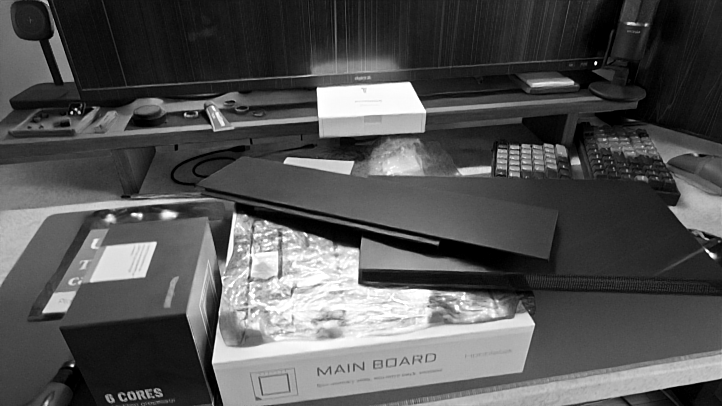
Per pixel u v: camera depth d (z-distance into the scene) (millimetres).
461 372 456
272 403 441
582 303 548
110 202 744
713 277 466
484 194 597
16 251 642
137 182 759
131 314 364
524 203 579
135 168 756
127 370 388
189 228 458
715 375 493
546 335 509
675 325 519
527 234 497
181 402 418
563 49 808
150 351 380
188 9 679
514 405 459
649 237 521
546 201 583
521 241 486
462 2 739
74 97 790
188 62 717
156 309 368
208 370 421
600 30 801
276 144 912
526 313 446
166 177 808
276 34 718
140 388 401
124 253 426
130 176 743
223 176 640
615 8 785
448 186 614
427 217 533
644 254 496
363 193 587
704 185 757
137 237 446
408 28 746
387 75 780
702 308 539
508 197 591
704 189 753
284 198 580
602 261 487
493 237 494
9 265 618
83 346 367
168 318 365
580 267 480
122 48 692
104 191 772
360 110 693
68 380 442
